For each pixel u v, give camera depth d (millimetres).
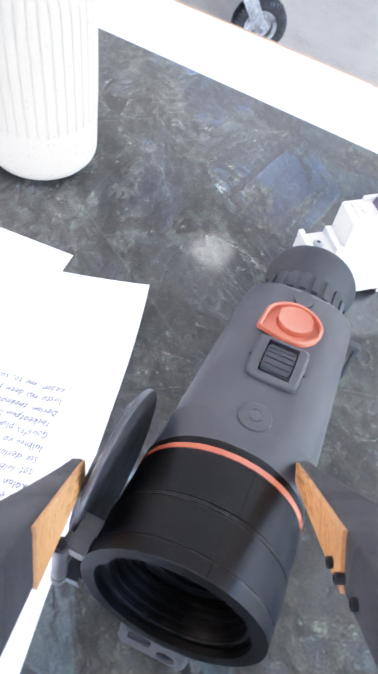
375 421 311
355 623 252
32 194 375
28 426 284
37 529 139
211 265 359
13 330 313
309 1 2410
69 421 288
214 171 410
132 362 313
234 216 387
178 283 348
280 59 509
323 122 463
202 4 2280
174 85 463
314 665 241
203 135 431
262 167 419
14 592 124
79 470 190
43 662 229
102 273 345
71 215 368
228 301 345
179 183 398
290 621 249
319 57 2165
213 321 335
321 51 2191
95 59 336
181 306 338
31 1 285
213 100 458
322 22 2322
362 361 332
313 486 172
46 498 156
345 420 309
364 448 301
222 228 379
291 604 253
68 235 358
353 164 435
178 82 466
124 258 354
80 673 229
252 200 398
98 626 239
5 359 303
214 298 345
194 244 368
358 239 311
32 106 328
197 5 2271
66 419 289
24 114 333
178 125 434
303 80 494
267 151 430
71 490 178
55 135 348
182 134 429
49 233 357
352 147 447
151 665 233
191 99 455
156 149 416
